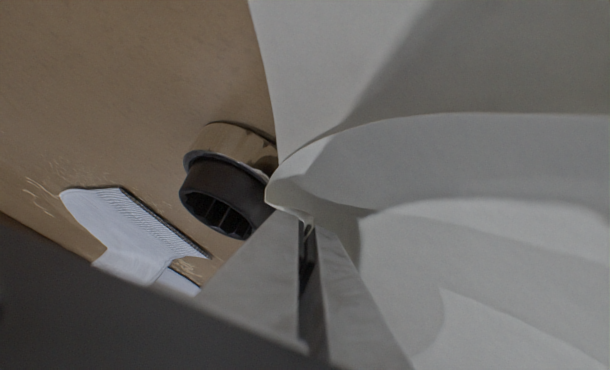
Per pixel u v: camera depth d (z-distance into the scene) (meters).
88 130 0.220
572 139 0.075
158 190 0.245
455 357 0.187
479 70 0.104
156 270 0.345
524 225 0.110
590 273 0.104
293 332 0.076
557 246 0.106
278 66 0.128
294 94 0.134
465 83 0.108
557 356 0.146
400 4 0.098
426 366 0.196
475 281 0.150
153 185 0.242
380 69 0.115
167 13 0.132
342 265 0.122
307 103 0.135
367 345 0.083
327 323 0.085
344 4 0.104
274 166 0.161
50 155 0.270
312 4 0.108
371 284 0.175
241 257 0.097
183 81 0.156
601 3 0.083
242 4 0.118
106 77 0.174
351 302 0.100
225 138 0.161
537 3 0.087
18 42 0.180
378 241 0.163
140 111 0.184
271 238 0.118
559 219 0.097
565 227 0.098
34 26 0.166
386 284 0.174
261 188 0.162
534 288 0.129
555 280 0.118
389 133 0.120
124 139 0.211
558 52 0.093
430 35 0.101
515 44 0.095
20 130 0.257
